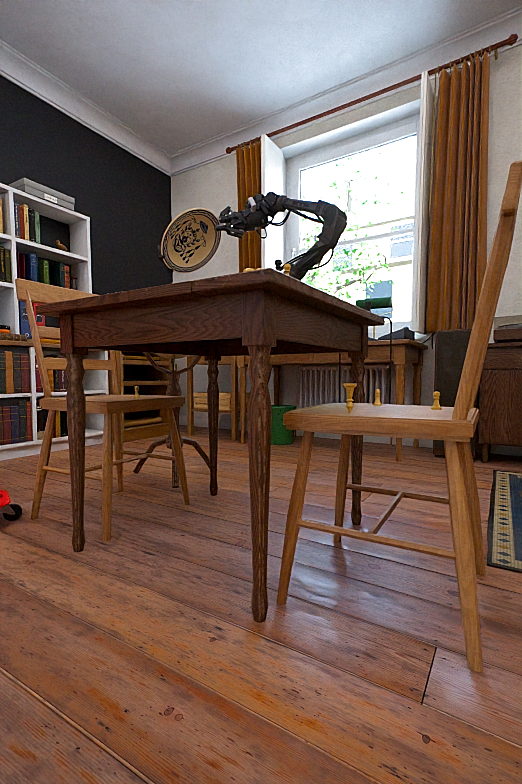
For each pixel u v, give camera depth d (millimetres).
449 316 2823
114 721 633
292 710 650
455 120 2682
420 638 824
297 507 932
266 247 3337
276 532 1363
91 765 566
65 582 1045
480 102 2646
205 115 3423
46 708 660
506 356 2321
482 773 557
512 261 2644
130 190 3760
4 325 2677
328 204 1343
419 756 578
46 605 944
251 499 860
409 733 613
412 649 792
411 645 803
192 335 927
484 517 1515
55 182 3157
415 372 2896
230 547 1245
